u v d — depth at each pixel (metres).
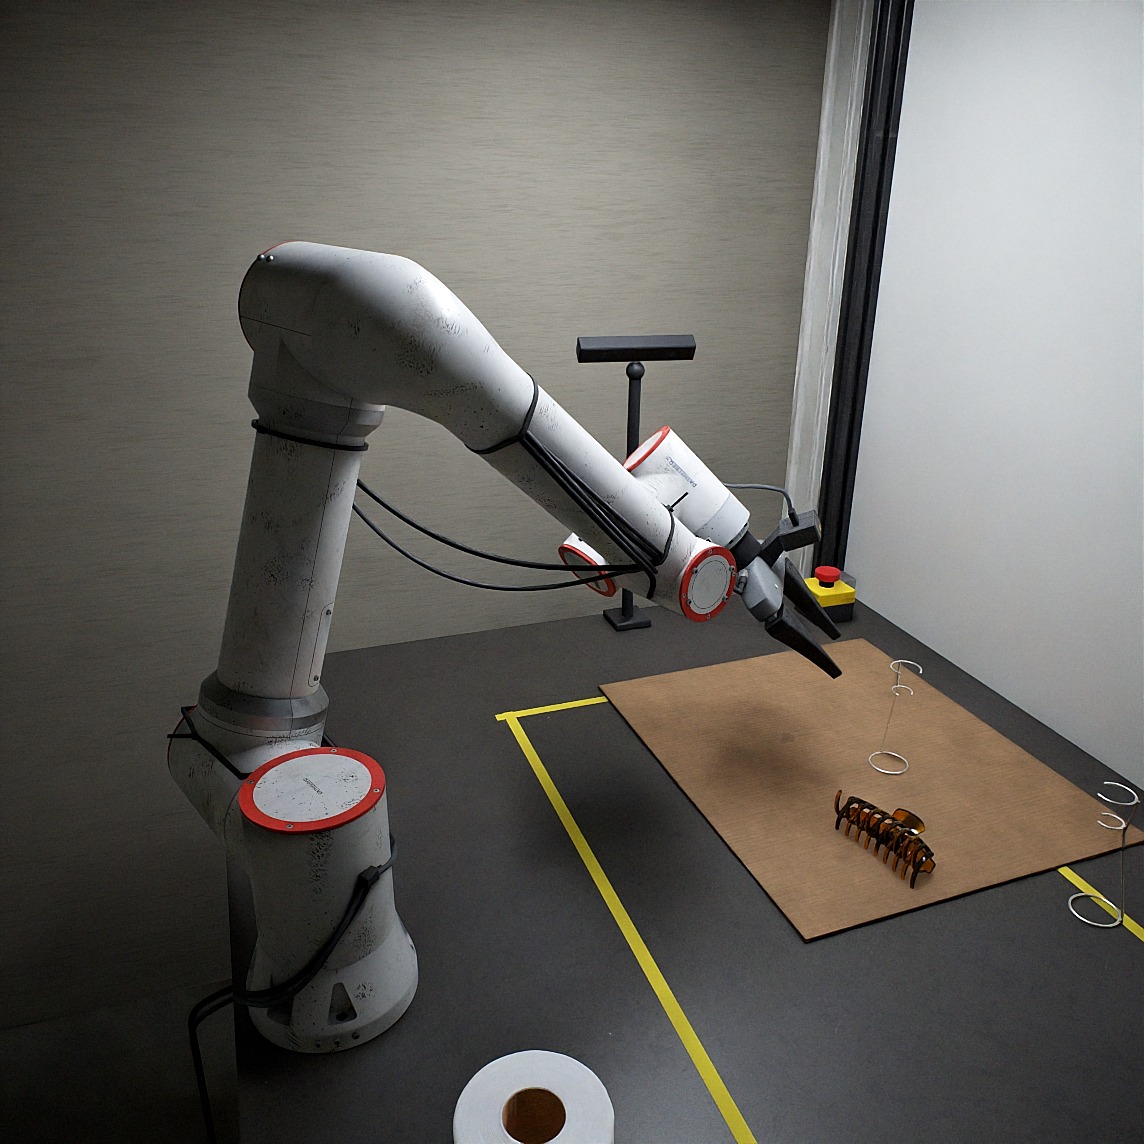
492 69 1.579
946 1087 0.795
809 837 1.079
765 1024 0.851
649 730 1.279
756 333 1.895
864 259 1.493
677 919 0.968
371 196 1.592
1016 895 1.003
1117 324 1.128
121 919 1.932
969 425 1.372
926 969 0.911
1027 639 1.318
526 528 1.895
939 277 1.392
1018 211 1.244
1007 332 1.286
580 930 0.953
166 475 1.652
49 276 1.492
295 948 0.800
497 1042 0.832
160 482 1.653
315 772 0.825
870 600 1.639
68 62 1.403
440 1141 0.748
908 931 0.955
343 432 0.829
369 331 0.721
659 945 0.936
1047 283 1.215
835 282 1.775
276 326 0.797
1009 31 1.223
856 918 0.965
